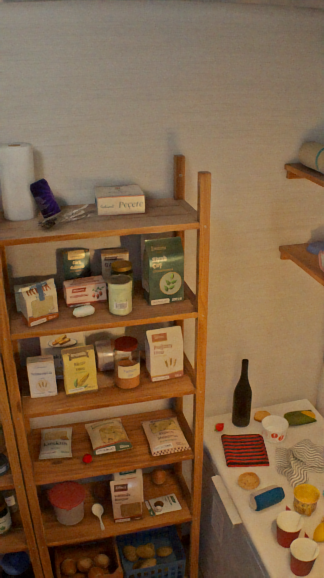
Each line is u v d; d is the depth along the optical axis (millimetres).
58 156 1744
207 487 2178
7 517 1995
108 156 1787
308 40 1800
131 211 1699
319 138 1956
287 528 1681
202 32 1703
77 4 1575
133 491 2047
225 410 2343
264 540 1665
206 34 1709
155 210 1745
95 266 1927
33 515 1905
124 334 2065
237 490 1878
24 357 1994
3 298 1554
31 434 2092
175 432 2041
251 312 2176
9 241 1497
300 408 2318
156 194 1881
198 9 1671
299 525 1641
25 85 1631
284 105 1872
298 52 1809
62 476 1874
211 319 2140
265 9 1722
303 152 1859
